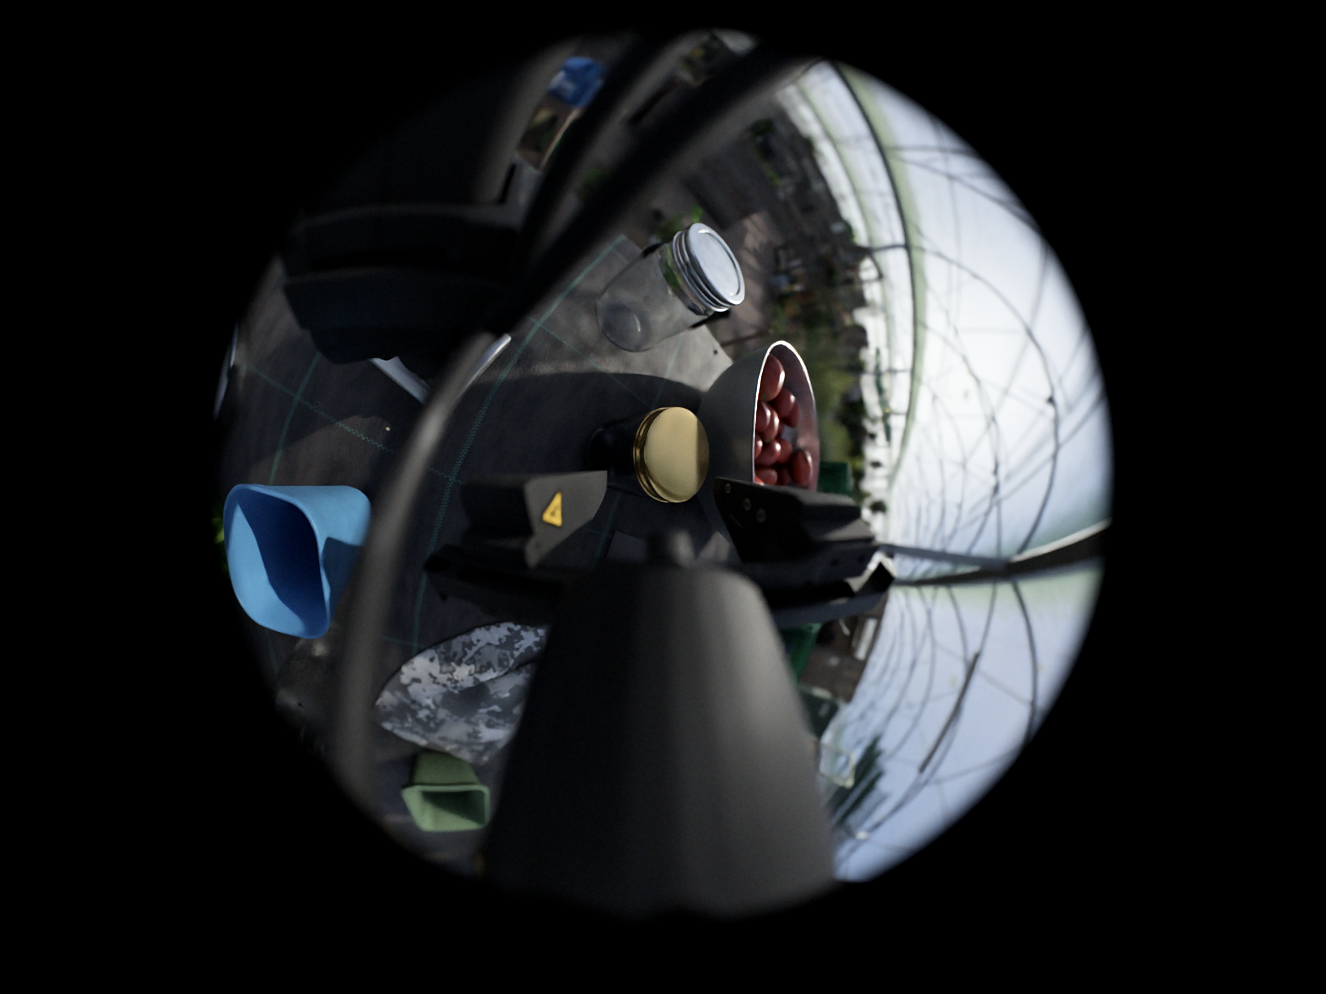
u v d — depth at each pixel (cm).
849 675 346.0
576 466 21.5
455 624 13.8
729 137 73.9
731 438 20.7
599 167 75.8
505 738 14.0
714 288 13.3
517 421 17.5
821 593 6.8
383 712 6.6
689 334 30.9
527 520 6.8
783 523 7.6
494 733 13.0
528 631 17.6
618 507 25.1
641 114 67.3
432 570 6.1
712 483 23.6
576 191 73.1
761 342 222.7
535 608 5.7
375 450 9.9
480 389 15.1
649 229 110.3
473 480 6.4
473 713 12.5
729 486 11.8
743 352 185.8
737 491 11.1
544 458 19.4
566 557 9.5
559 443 20.2
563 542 9.2
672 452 16.8
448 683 11.3
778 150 190.4
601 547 23.9
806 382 33.6
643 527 27.7
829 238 343.9
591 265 19.7
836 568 6.0
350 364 7.4
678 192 126.0
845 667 362.0
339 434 7.6
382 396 9.8
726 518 12.3
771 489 8.3
